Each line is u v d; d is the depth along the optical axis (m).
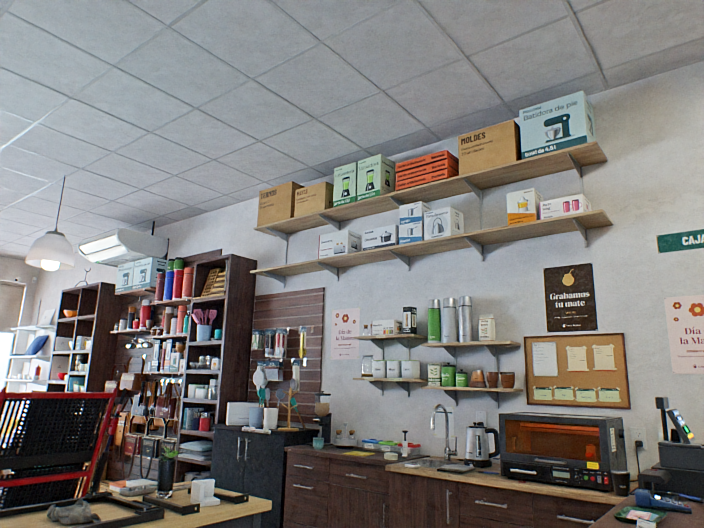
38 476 3.757
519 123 3.573
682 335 2.725
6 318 8.150
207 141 4.077
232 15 2.667
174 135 3.992
